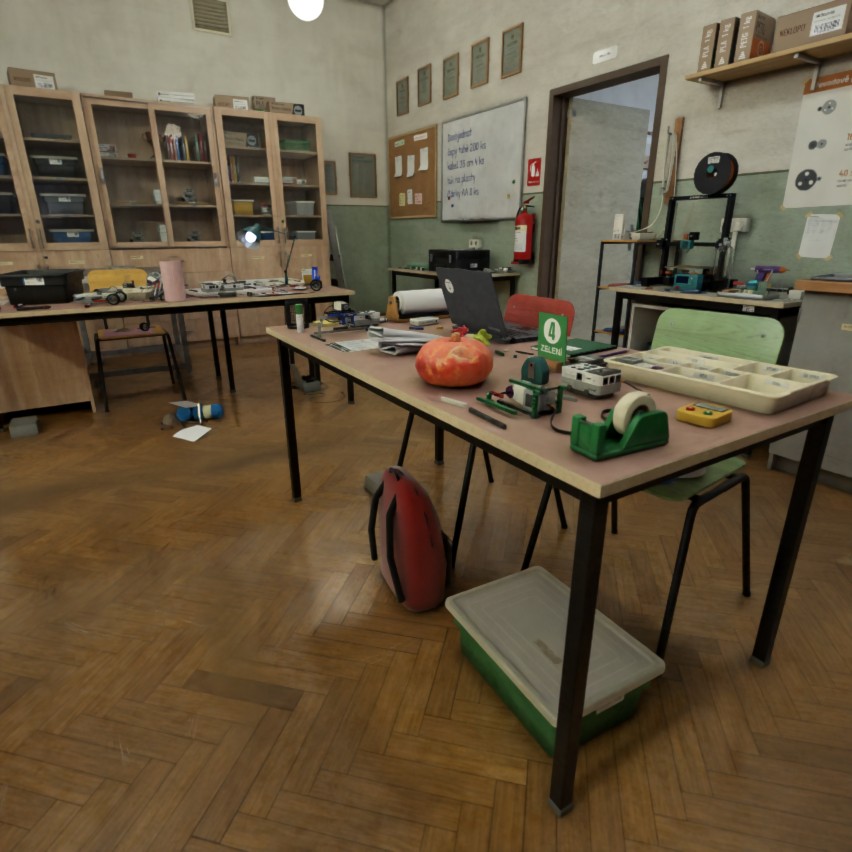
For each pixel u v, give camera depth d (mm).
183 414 3168
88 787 1092
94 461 2661
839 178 2650
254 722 1235
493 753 1158
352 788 1087
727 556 1851
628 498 2257
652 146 3437
